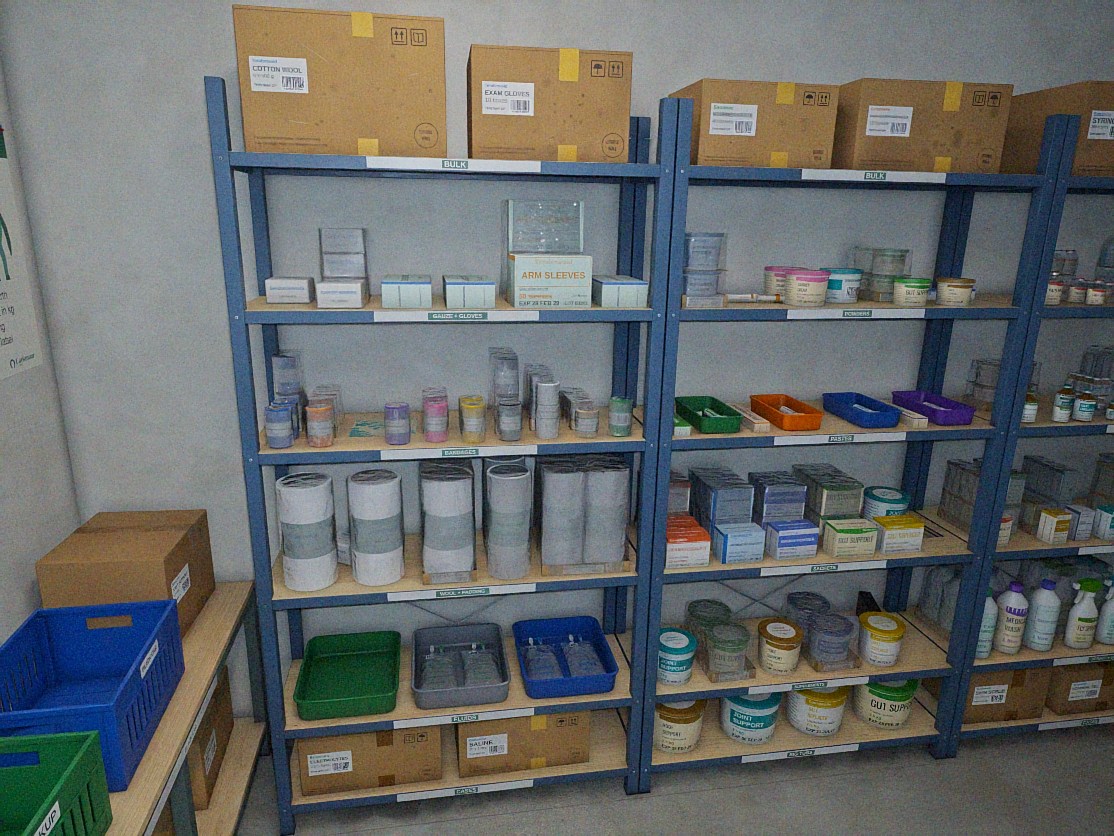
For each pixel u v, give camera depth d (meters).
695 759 2.294
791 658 2.290
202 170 1.962
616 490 2.030
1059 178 1.966
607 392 2.320
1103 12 2.257
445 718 2.095
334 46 1.630
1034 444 2.643
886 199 2.302
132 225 1.969
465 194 2.089
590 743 2.356
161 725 1.636
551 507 2.028
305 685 2.195
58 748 1.317
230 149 1.637
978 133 1.921
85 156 1.908
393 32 1.643
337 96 1.658
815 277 1.966
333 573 2.001
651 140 2.135
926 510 2.586
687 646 2.232
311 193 2.022
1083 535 2.356
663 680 2.249
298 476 1.978
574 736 2.239
